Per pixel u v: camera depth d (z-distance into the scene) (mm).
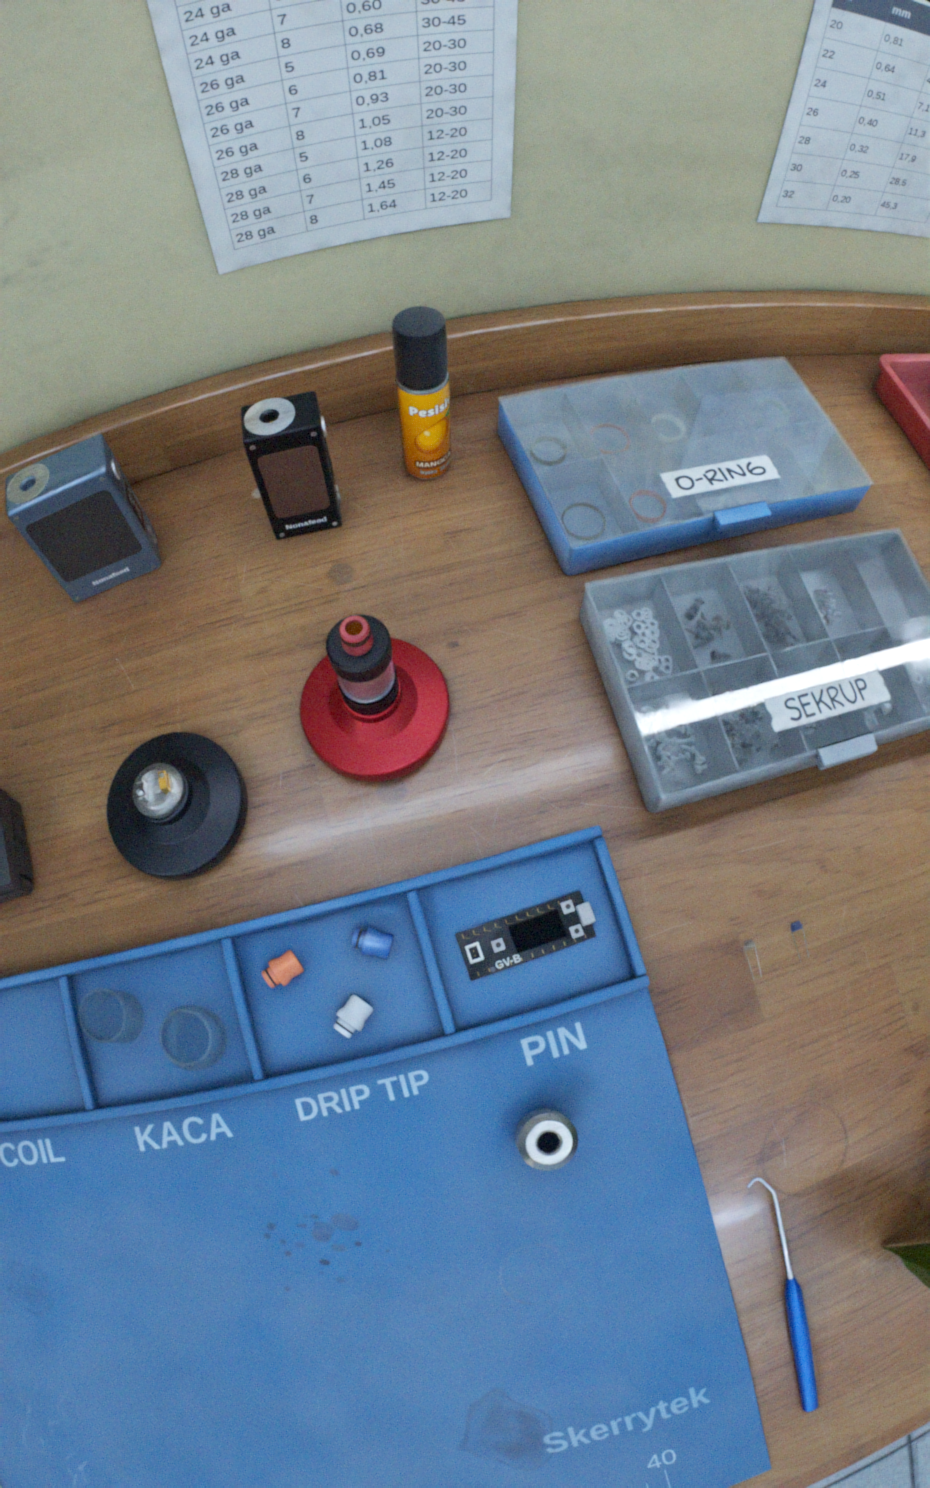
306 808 352
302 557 395
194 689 372
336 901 329
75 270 285
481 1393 262
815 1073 308
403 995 322
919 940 325
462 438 419
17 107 192
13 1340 263
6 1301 270
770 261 382
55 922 336
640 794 352
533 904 334
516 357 409
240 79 220
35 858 346
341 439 421
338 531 400
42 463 318
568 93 260
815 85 253
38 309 296
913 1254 252
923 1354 254
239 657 377
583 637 377
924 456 413
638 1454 247
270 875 343
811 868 338
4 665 380
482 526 399
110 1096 307
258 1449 250
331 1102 308
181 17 182
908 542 397
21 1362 258
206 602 388
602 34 228
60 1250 282
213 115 233
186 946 323
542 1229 288
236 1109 307
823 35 221
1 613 391
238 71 216
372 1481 245
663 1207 290
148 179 254
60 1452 241
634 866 341
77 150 225
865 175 313
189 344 355
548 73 248
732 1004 320
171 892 340
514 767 357
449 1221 290
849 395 436
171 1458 245
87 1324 269
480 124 271
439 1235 288
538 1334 272
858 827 344
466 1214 291
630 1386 261
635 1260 282
